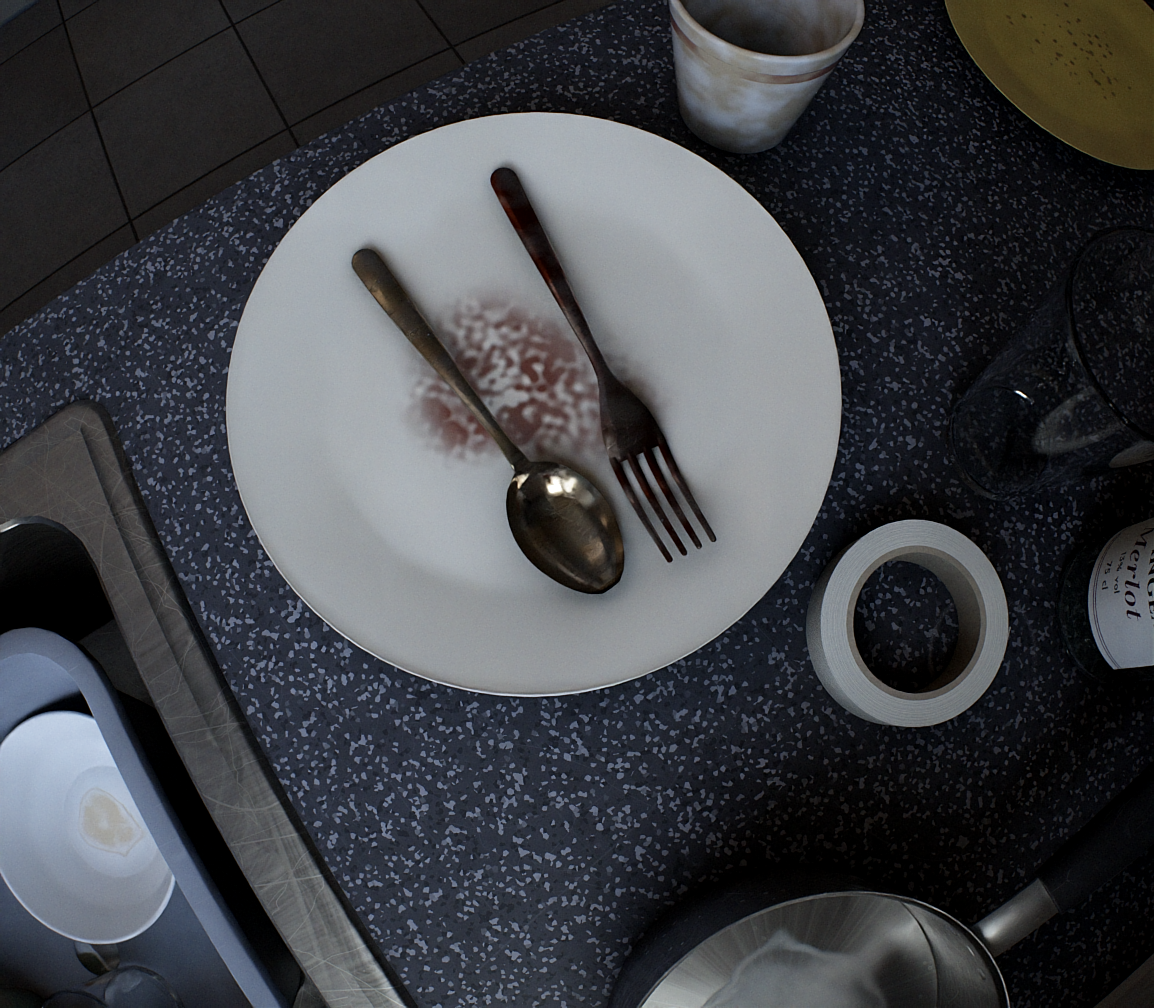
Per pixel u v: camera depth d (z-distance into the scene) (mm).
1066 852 297
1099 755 380
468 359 395
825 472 370
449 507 381
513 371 394
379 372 394
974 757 382
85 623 557
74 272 1427
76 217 1452
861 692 365
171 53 1534
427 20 1537
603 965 363
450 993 359
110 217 1450
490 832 376
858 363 423
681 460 385
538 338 397
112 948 509
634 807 379
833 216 440
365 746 384
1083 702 386
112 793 523
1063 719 385
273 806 374
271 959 452
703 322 398
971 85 463
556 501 378
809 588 400
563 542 376
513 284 403
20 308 1413
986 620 394
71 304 431
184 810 470
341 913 363
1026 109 442
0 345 427
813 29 401
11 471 408
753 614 397
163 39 1544
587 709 388
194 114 1496
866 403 419
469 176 409
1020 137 455
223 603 397
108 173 1472
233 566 401
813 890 308
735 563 367
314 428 386
